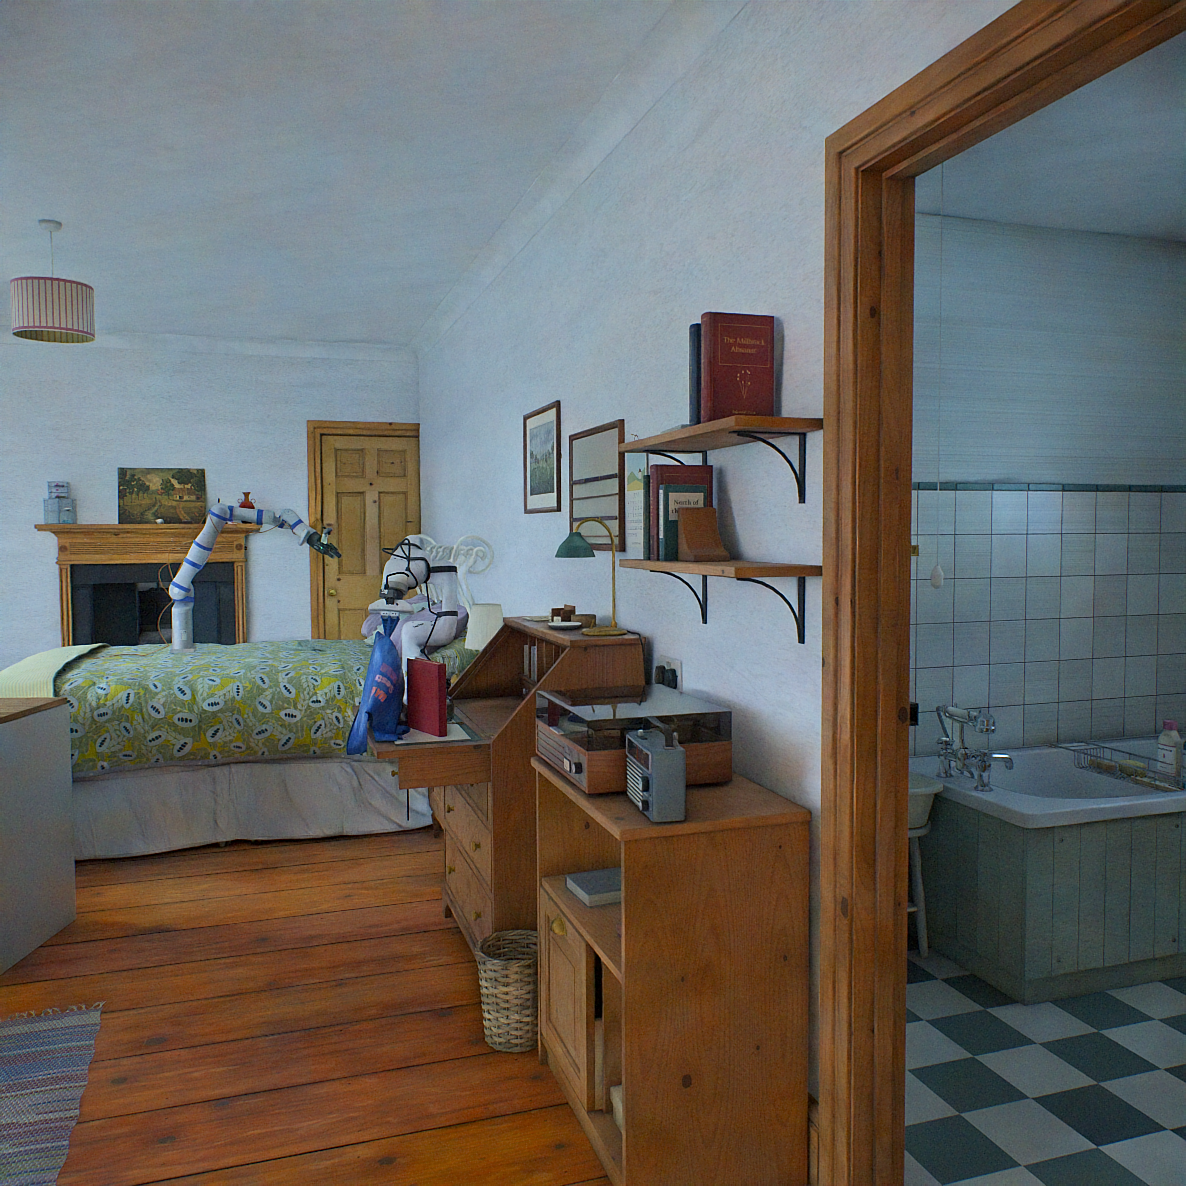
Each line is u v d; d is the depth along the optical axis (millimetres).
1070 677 3659
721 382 2092
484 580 5066
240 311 5764
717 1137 1994
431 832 4510
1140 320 3691
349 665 4571
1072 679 3663
